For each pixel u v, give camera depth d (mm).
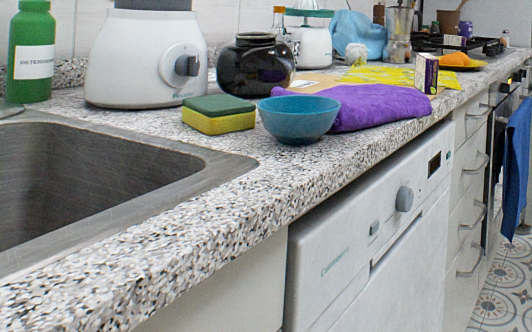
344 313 597
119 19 673
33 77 670
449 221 1072
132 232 333
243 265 422
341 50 1324
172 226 344
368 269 657
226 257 347
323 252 532
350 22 1354
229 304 407
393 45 1333
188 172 499
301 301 494
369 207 641
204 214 366
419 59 930
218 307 395
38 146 586
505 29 2088
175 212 366
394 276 751
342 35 1325
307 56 1108
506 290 1714
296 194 428
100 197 543
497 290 1711
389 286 733
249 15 1215
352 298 615
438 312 1000
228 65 762
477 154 1302
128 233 331
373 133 617
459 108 1105
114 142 544
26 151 583
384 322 721
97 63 658
